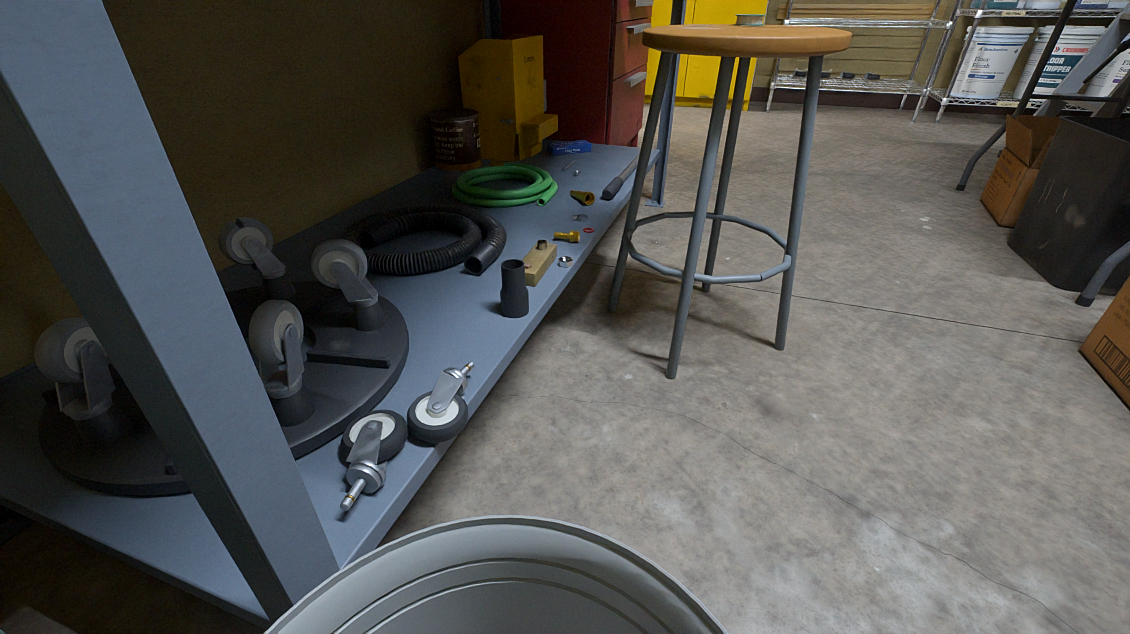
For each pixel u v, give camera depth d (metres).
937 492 0.796
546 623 0.392
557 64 1.915
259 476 0.327
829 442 0.885
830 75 3.580
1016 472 0.830
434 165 1.705
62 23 0.195
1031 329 1.188
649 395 0.989
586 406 0.963
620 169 1.606
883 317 1.232
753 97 3.811
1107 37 2.108
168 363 0.258
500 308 0.885
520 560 0.358
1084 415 0.944
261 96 1.062
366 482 0.542
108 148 0.216
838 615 0.638
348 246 0.711
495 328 0.832
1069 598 0.657
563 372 1.050
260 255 0.805
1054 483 0.812
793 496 0.789
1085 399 0.981
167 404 0.276
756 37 0.719
